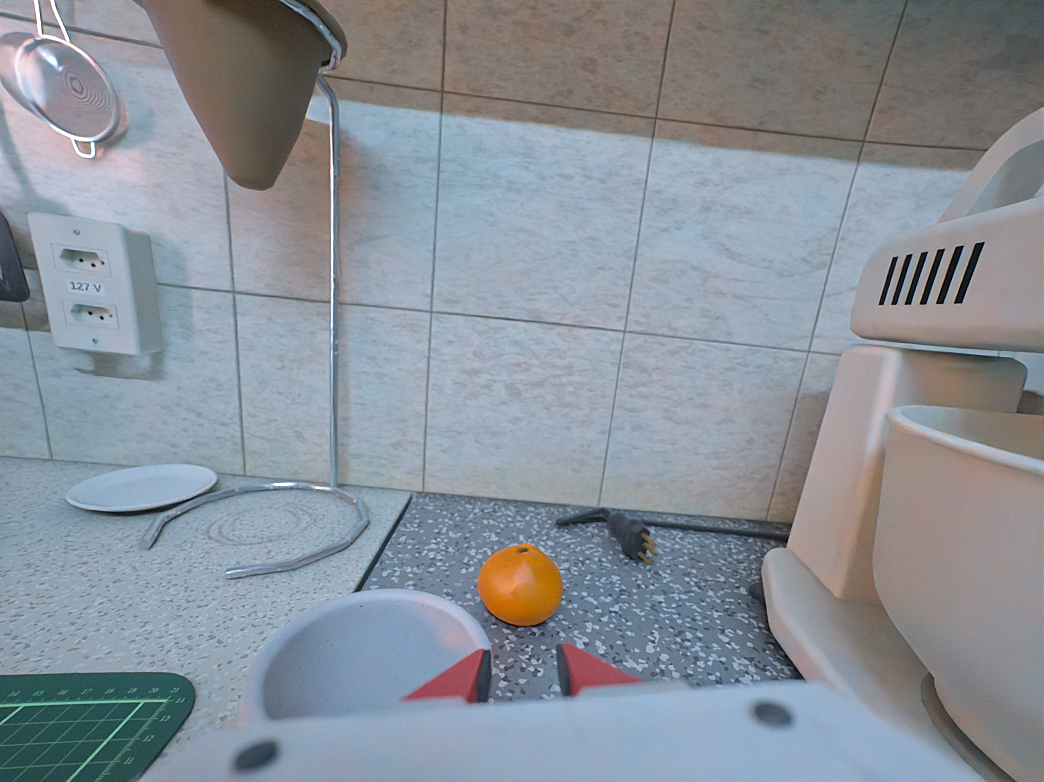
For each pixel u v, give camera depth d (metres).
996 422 0.284
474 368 0.488
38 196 0.440
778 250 0.464
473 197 0.446
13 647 0.266
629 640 0.318
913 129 0.439
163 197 0.441
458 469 0.517
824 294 0.476
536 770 0.063
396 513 0.467
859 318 0.340
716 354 0.489
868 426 0.321
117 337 0.441
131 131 0.427
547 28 0.412
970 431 0.285
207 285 0.462
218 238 0.451
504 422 0.504
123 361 0.480
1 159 0.432
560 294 0.470
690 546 0.462
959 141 0.442
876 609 0.329
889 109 0.434
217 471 0.512
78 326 0.438
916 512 0.205
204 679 0.253
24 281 0.428
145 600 0.308
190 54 0.294
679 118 0.432
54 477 0.468
